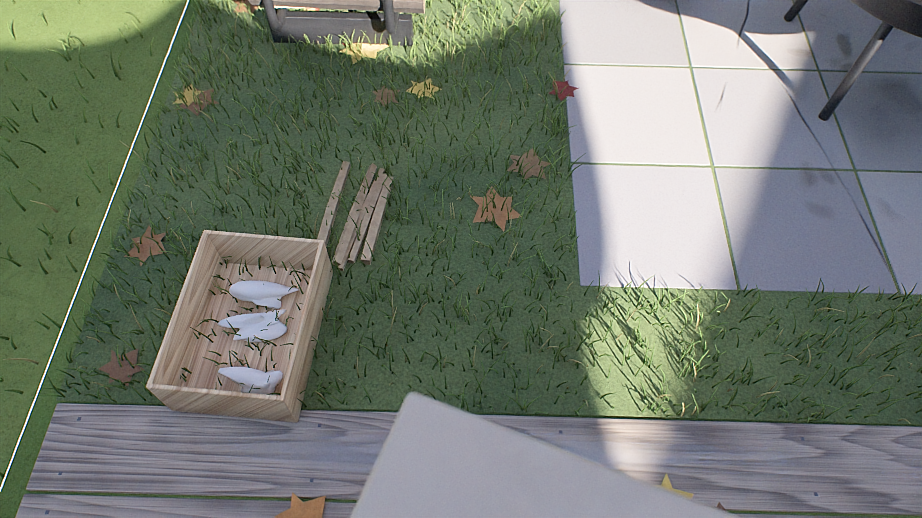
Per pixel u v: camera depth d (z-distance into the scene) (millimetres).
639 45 1640
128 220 1317
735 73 1592
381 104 1522
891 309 1222
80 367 1180
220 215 1358
